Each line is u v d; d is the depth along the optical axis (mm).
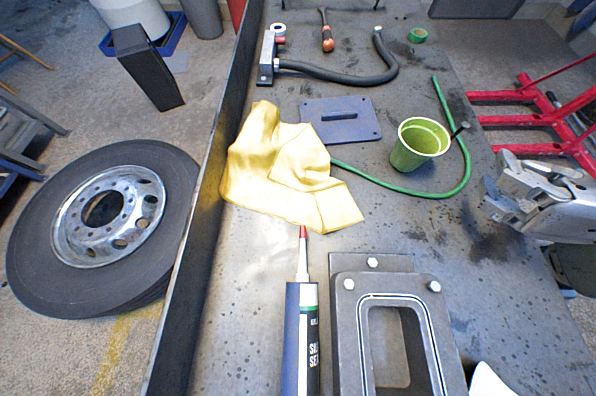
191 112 1753
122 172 1247
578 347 302
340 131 477
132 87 1902
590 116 1609
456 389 231
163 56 2085
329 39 598
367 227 385
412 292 274
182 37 2251
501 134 1608
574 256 386
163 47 2005
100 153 1250
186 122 1704
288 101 534
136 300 947
